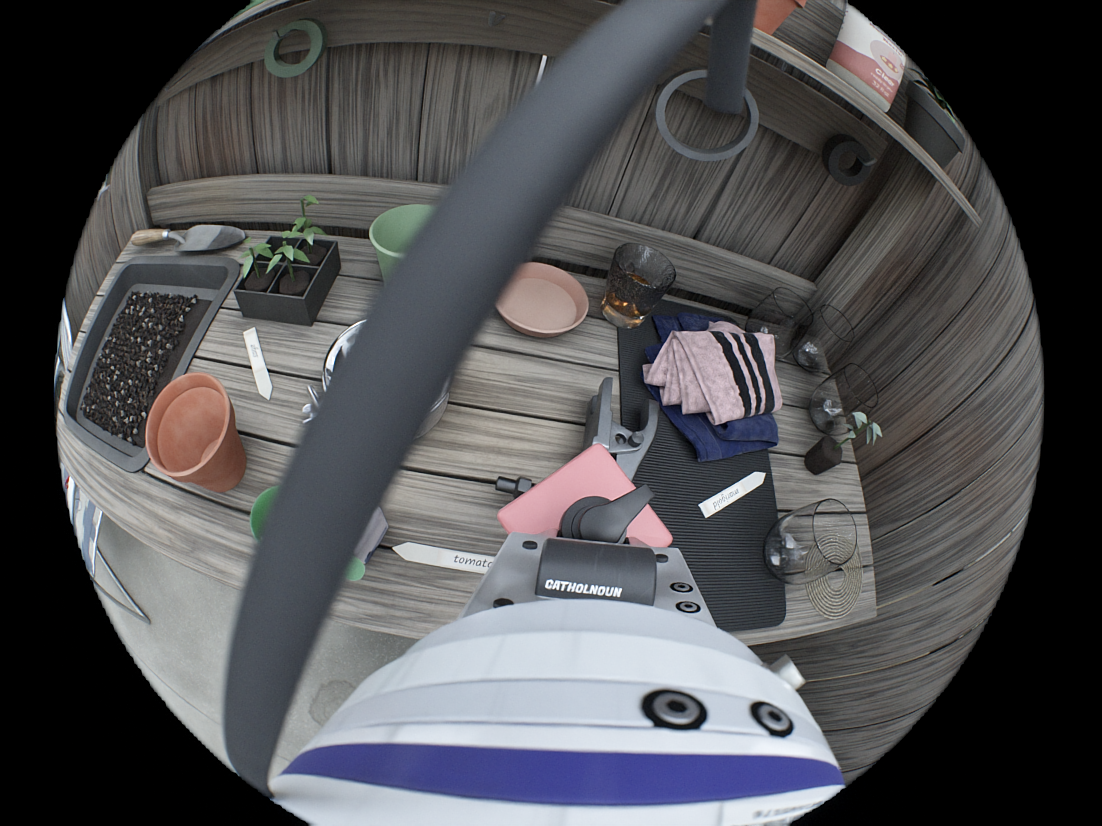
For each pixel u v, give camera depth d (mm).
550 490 254
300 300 460
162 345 474
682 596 130
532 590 130
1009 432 360
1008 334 369
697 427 520
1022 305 305
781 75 363
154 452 281
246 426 414
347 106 486
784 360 661
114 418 382
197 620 851
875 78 234
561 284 619
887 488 675
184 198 506
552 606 71
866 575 475
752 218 620
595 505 218
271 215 574
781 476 534
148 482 337
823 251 648
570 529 219
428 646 69
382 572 376
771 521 490
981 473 426
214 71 311
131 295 495
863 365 801
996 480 378
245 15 168
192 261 508
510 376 526
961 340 512
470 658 53
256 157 537
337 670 934
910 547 568
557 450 487
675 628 65
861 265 568
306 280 476
